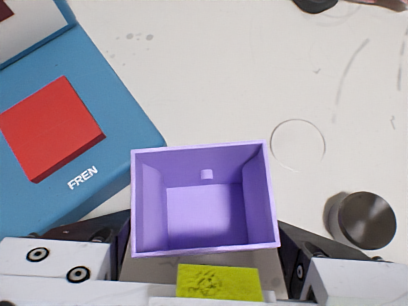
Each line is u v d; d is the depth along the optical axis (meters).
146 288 0.116
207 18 0.354
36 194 0.254
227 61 0.337
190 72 0.334
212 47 0.342
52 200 0.252
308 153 0.305
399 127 0.310
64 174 0.258
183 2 0.361
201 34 0.348
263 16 0.352
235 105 0.322
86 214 0.283
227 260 0.278
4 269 0.118
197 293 0.103
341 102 0.320
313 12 0.348
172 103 0.324
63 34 0.299
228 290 0.106
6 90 0.283
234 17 0.353
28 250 0.128
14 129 0.260
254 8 0.356
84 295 0.111
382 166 0.299
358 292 0.125
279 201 0.292
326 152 0.305
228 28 0.349
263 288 0.271
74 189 0.255
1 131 0.261
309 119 0.315
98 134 0.257
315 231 0.283
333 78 0.328
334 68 0.331
